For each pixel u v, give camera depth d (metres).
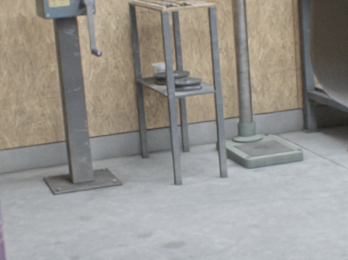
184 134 5.022
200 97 5.127
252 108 4.953
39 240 3.798
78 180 4.561
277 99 5.256
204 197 4.202
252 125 4.939
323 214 3.837
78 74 4.468
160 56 5.023
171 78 4.327
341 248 3.439
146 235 3.754
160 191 4.350
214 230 3.749
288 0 5.168
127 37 4.955
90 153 4.554
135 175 4.661
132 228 3.854
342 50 0.068
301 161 4.674
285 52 5.218
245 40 4.853
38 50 4.837
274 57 5.206
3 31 4.771
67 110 4.484
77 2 4.330
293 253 3.428
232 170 4.610
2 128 4.857
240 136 4.960
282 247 3.498
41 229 3.936
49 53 4.855
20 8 4.774
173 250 3.559
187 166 4.752
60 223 3.995
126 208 4.132
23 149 4.911
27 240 3.809
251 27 5.137
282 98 5.263
